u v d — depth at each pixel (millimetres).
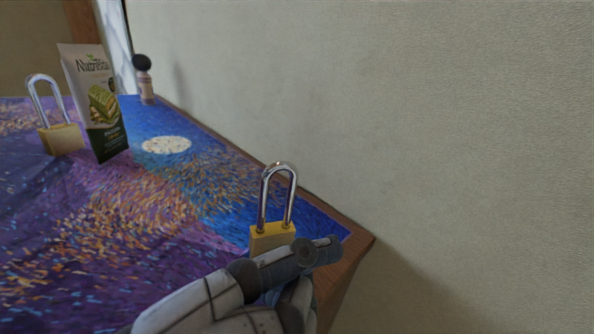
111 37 1077
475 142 227
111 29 1039
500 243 235
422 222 285
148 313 83
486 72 207
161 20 657
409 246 306
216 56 509
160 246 262
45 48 1219
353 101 307
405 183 287
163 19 646
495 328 260
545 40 179
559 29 173
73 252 240
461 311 281
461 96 225
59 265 226
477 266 255
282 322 91
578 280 202
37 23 1164
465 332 285
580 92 174
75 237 256
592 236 189
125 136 425
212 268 248
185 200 339
